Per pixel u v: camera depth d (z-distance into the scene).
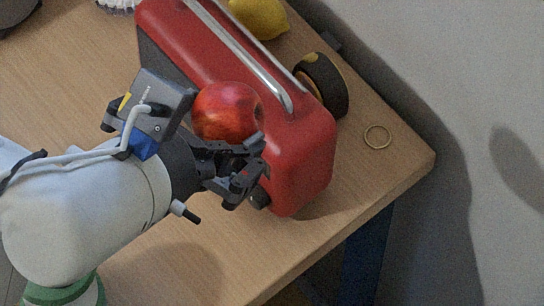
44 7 1.725
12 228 1.029
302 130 1.476
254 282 1.565
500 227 1.676
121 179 1.070
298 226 1.597
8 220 1.030
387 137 1.651
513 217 1.632
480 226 1.719
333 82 1.612
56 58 1.692
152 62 1.583
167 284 1.562
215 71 1.507
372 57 1.685
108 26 1.714
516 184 1.578
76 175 1.050
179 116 1.085
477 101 1.537
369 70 1.713
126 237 1.072
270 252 1.582
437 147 1.686
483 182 1.642
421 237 1.888
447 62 1.540
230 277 1.567
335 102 1.619
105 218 1.038
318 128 1.480
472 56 1.488
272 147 1.470
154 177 1.101
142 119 1.081
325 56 1.623
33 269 1.032
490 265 1.762
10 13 1.657
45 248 1.021
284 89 1.498
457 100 1.574
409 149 1.644
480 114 1.549
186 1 1.507
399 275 2.037
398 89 1.679
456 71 1.536
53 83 1.676
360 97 1.675
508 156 1.554
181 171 1.135
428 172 1.749
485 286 1.813
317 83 1.607
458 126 1.609
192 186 1.157
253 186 1.218
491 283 1.792
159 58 1.555
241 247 1.584
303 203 1.570
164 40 1.531
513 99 1.471
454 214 1.759
